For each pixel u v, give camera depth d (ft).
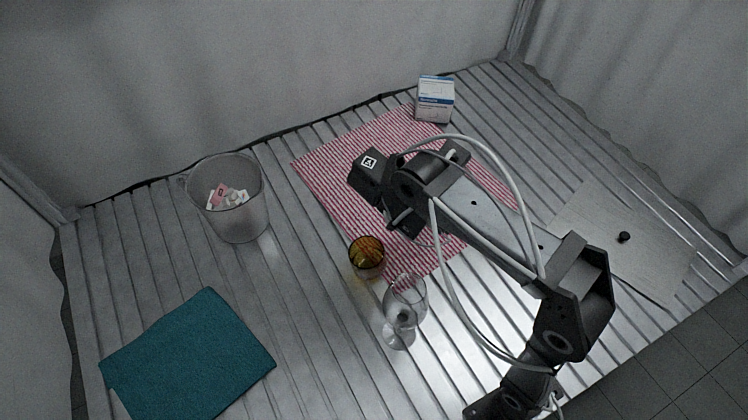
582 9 3.714
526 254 1.462
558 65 4.203
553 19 4.041
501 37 4.413
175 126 3.317
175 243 3.245
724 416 4.806
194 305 2.923
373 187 2.020
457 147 2.069
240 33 3.017
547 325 1.592
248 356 2.725
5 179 2.808
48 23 2.401
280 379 2.703
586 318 1.560
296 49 3.346
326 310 2.965
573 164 3.753
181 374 2.680
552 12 4.021
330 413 2.632
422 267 3.150
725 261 3.253
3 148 2.800
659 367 5.113
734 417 4.800
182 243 3.246
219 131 3.575
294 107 3.784
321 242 3.315
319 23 3.273
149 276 3.087
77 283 3.046
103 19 2.506
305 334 2.868
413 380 2.712
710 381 5.024
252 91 3.446
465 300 3.022
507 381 2.246
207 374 2.688
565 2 3.816
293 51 3.347
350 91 3.967
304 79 3.599
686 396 4.927
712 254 3.260
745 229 3.199
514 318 2.952
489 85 4.330
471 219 1.630
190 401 2.592
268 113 3.705
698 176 3.344
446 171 1.726
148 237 3.270
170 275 3.095
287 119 3.862
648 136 3.602
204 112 3.382
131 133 3.190
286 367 2.783
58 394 2.506
